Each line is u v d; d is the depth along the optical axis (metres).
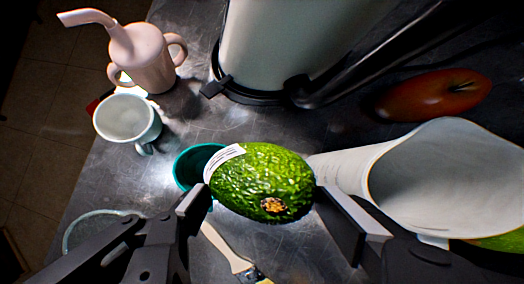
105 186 0.287
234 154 0.091
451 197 0.129
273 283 0.222
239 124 0.240
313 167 0.183
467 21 0.061
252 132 0.236
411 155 0.147
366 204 0.059
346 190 0.133
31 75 1.429
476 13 0.058
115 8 1.258
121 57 0.181
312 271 0.217
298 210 0.058
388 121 0.202
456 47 0.190
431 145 0.126
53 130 1.368
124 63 0.183
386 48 0.081
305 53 0.139
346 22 0.111
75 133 1.319
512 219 0.100
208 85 0.210
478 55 0.185
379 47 0.084
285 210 0.059
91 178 0.293
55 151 1.360
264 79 0.181
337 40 0.127
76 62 1.328
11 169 1.462
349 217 0.050
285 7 0.108
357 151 0.138
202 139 0.252
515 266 0.176
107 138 0.201
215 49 0.229
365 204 0.059
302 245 0.220
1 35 1.240
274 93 0.208
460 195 0.125
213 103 0.249
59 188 1.345
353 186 0.124
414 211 0.138
